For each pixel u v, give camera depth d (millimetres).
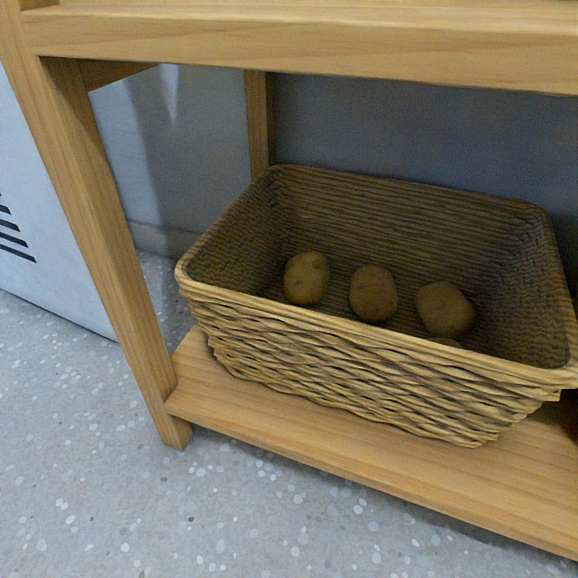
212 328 410
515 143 502
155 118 674
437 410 370
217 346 437
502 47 146
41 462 523
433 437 409
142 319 378
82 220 300
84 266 562
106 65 271
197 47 188
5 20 216
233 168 680
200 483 500
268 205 567
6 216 582
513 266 493
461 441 393
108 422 566
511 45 145
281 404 451
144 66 306
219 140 656
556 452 402
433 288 518
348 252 598
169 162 722
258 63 182
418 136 540
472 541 446
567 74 144
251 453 529
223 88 598
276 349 391
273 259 604
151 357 407
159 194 780
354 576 423
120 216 319
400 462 398
